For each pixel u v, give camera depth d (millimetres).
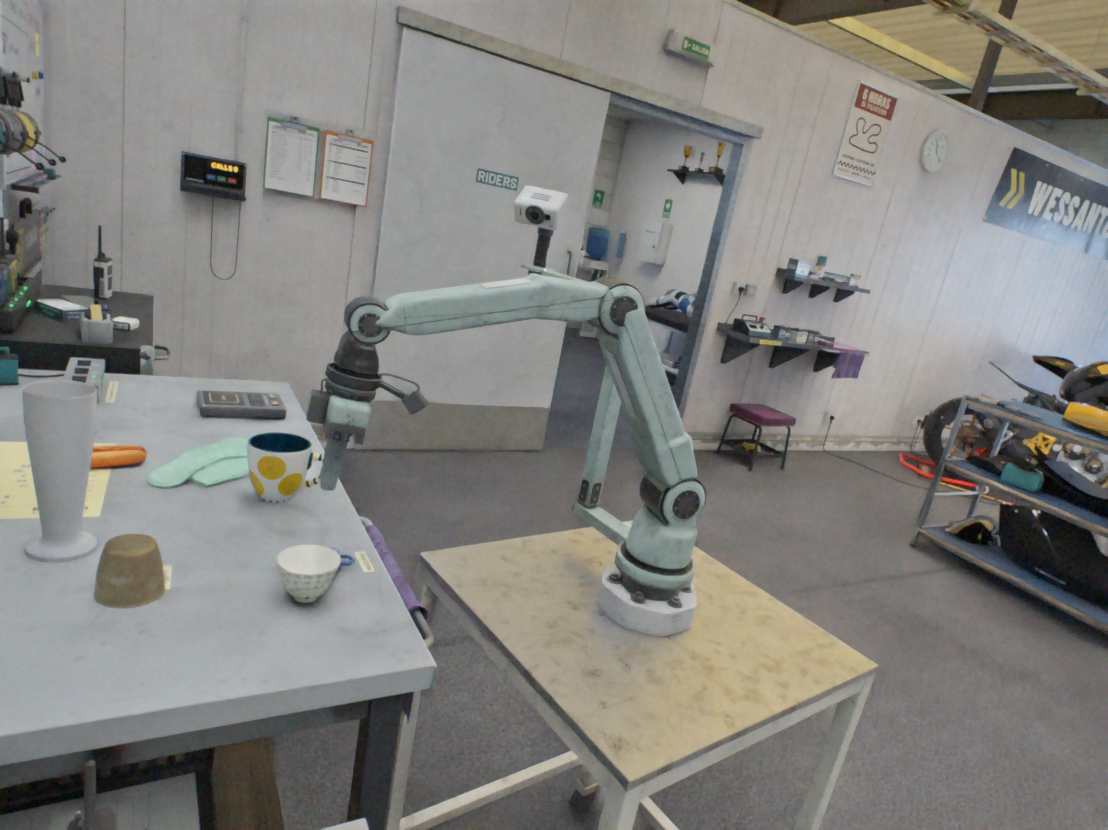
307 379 3688
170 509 1095
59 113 2850
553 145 3832
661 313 7151
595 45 3834
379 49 3331
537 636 1084
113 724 694
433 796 1782
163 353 3322
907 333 5996
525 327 4124
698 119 4263
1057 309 7025
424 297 890
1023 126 10777
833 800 2044
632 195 8639
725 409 5248
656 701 990
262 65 3129
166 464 1220
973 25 4790
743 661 1130
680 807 1906
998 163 5821
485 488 3737
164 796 1045
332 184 3398
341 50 3258
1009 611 3551
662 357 7127
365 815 903
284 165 3272
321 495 1244
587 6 3740
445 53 3410
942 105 5275
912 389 6300
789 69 4499
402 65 3337
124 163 3007
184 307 3300
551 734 2076
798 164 4798
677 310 7852
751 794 2003
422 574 1253
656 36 3987
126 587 844
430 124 3487
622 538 1284
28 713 676
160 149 3052
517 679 1024
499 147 3692
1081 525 3408
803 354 5458
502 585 1207
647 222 8110
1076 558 3840
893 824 2000
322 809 1683
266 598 924
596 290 956
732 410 5103
